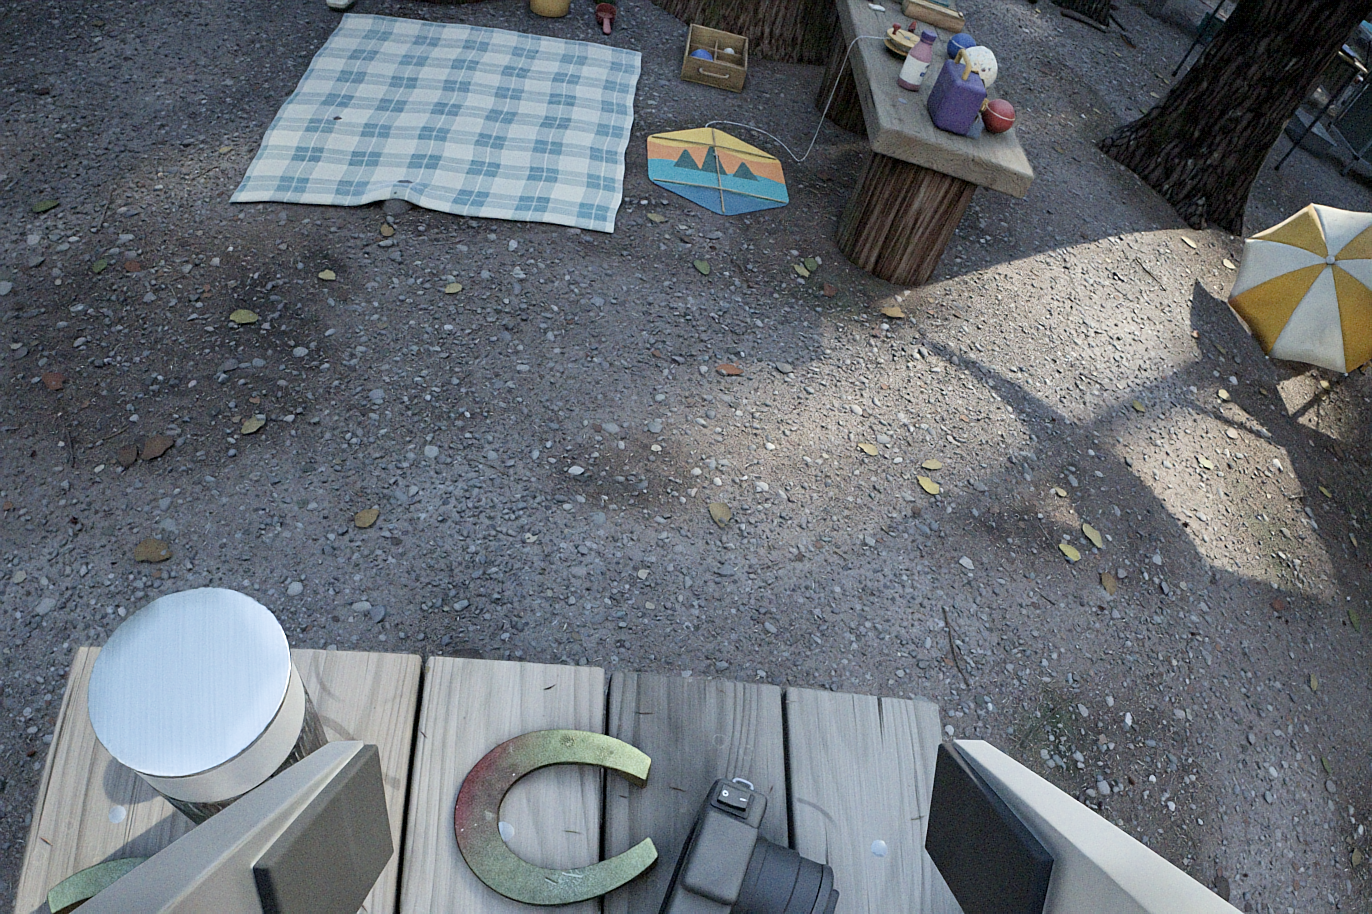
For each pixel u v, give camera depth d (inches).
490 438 59.59
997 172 65.91
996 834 3.34
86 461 49.37
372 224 63.88
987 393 78.69
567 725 21.83
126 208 56.92
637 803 21.74
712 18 89.45
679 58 87.40
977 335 81.92
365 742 20.06
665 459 63.75
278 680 13.17
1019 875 3.11
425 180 67.02
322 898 3.04
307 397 56.38
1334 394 107.48
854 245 77.93
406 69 72.60
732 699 23.49
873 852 23.28
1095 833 2.94
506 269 66.06
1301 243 94.84
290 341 57.29
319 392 56.82
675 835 21.78
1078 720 67.67
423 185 66.50
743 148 82.44
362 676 20.54
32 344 50.50
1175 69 145.74
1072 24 140.40
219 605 13.21
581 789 21.41
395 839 19.61
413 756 21.19
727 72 84.67
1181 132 105.74
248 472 53.10
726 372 68.75
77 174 56.38
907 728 24.89
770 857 19.75
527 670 21.96
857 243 77.58
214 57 66.27
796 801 23.09
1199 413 90.62
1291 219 98.56
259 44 68.64
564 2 82.58
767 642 60.96
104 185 56.91
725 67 84.01
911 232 74.26
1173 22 171.85
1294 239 95.82
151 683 12.44
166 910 2.05
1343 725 79.86
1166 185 112.61
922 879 23.47
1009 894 3.21
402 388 59.01
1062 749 65.87
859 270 79.76
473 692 21.33
